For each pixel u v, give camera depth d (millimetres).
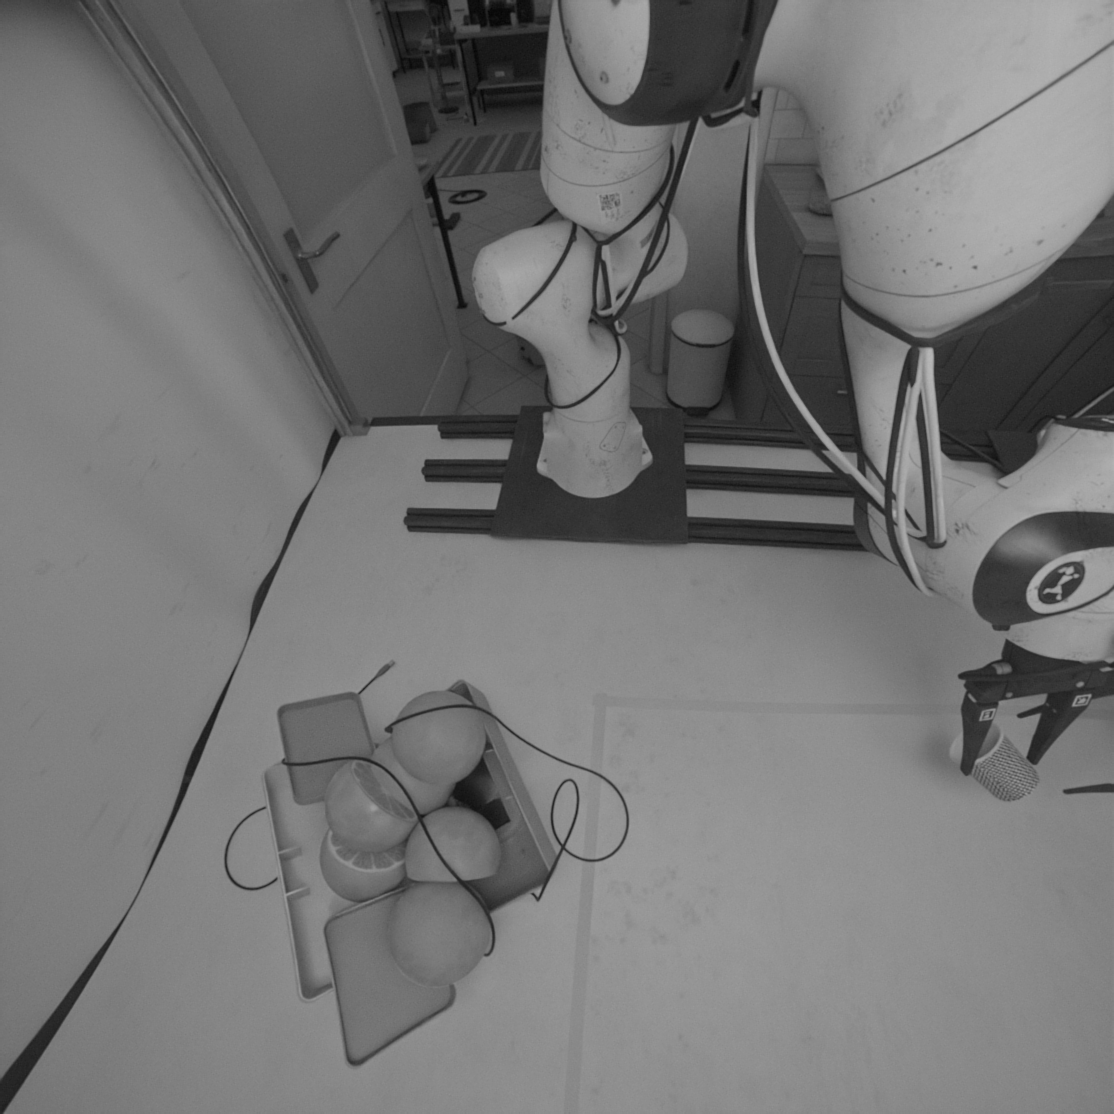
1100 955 462
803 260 1265
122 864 523
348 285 1287
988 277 203
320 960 450
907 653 650
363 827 439
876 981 458
